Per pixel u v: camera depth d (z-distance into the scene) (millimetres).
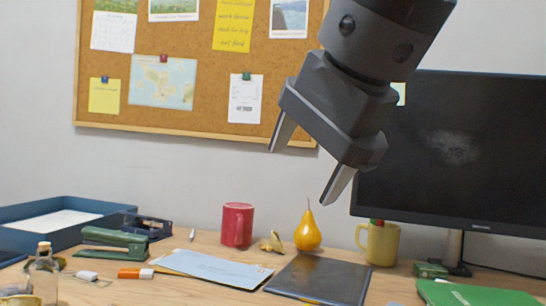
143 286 659
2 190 1218
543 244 913
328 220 1014
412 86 734
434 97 727
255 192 1050
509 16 899
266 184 1042
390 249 866
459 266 891
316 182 1014
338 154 330
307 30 982
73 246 825
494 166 713
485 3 908
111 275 693
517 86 698
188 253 822
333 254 937
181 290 656
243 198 1058
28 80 1175
